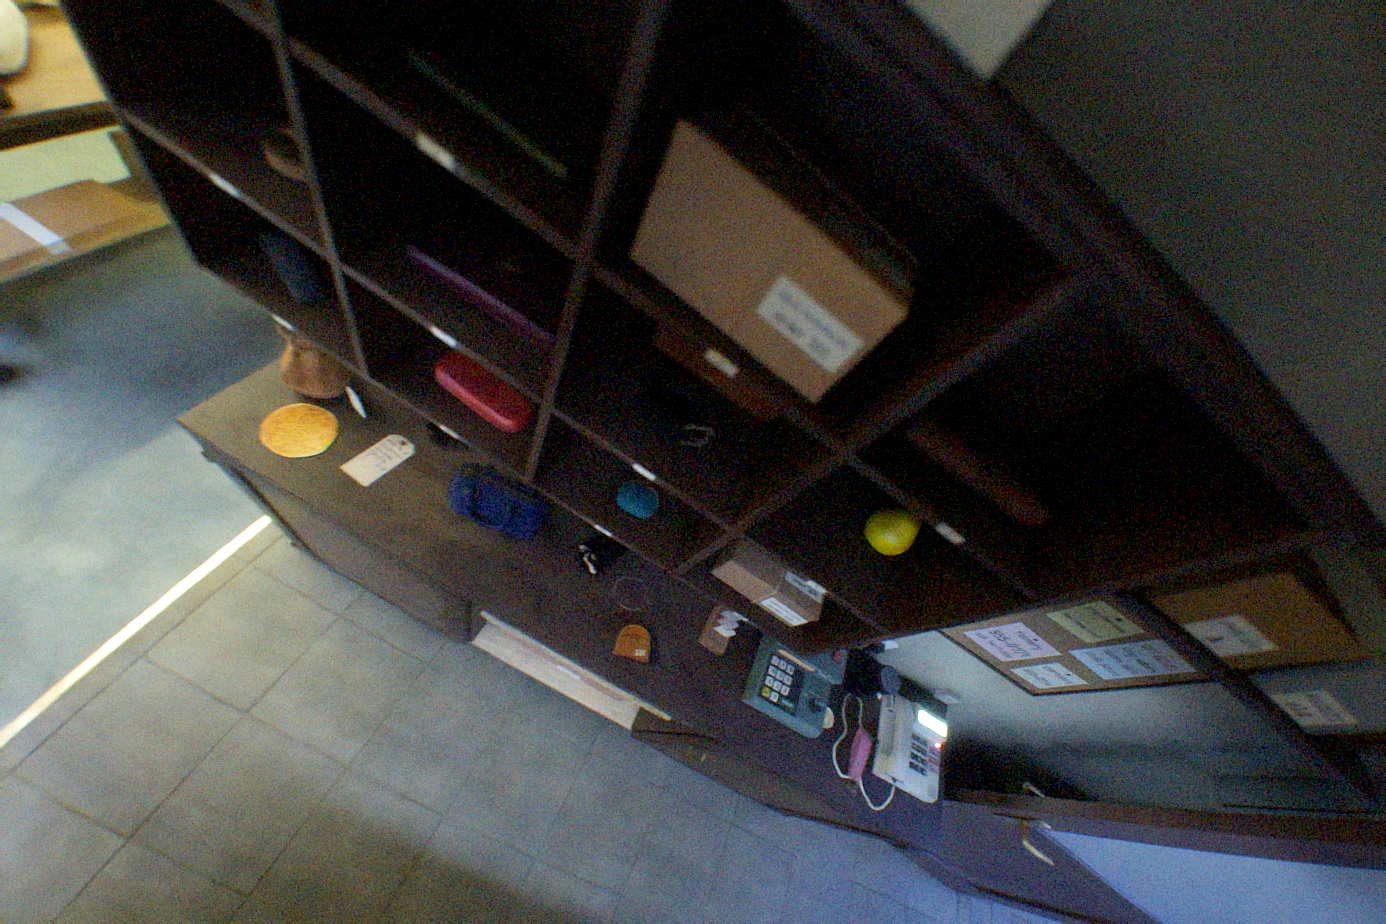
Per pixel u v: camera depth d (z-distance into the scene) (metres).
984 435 0.556
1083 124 0.379
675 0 0.227
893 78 0.214
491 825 1.354
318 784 1.209
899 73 0.212
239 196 0.455
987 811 1.208
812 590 0.747
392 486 0.895
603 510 0.721
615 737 1.642
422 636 1.499
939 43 0.192
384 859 1.203
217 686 1.197
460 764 1.388
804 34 0.399
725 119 0.320
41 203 1.300
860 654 1.280
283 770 1.187
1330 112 0.317
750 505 0.551
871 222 0.369
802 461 0.475
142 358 1.448
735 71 0.370
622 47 0.456
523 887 1.319
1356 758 0.611
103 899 0.924
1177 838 0.866
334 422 0.893
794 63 0.417
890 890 1.857
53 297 1.388
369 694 1.359
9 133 0.983
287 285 0.626
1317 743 0.551
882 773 1.086
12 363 1.262
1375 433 0.452
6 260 1.196
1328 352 0.421
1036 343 0.517
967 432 0.536
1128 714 1.031
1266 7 0.296
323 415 0.888
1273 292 0.407
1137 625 0.786
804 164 0.356
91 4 0.365
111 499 1.254
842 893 1.759
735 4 0.290
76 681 1.060
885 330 0.331
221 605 1.279
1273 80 0.318
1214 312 0.437
